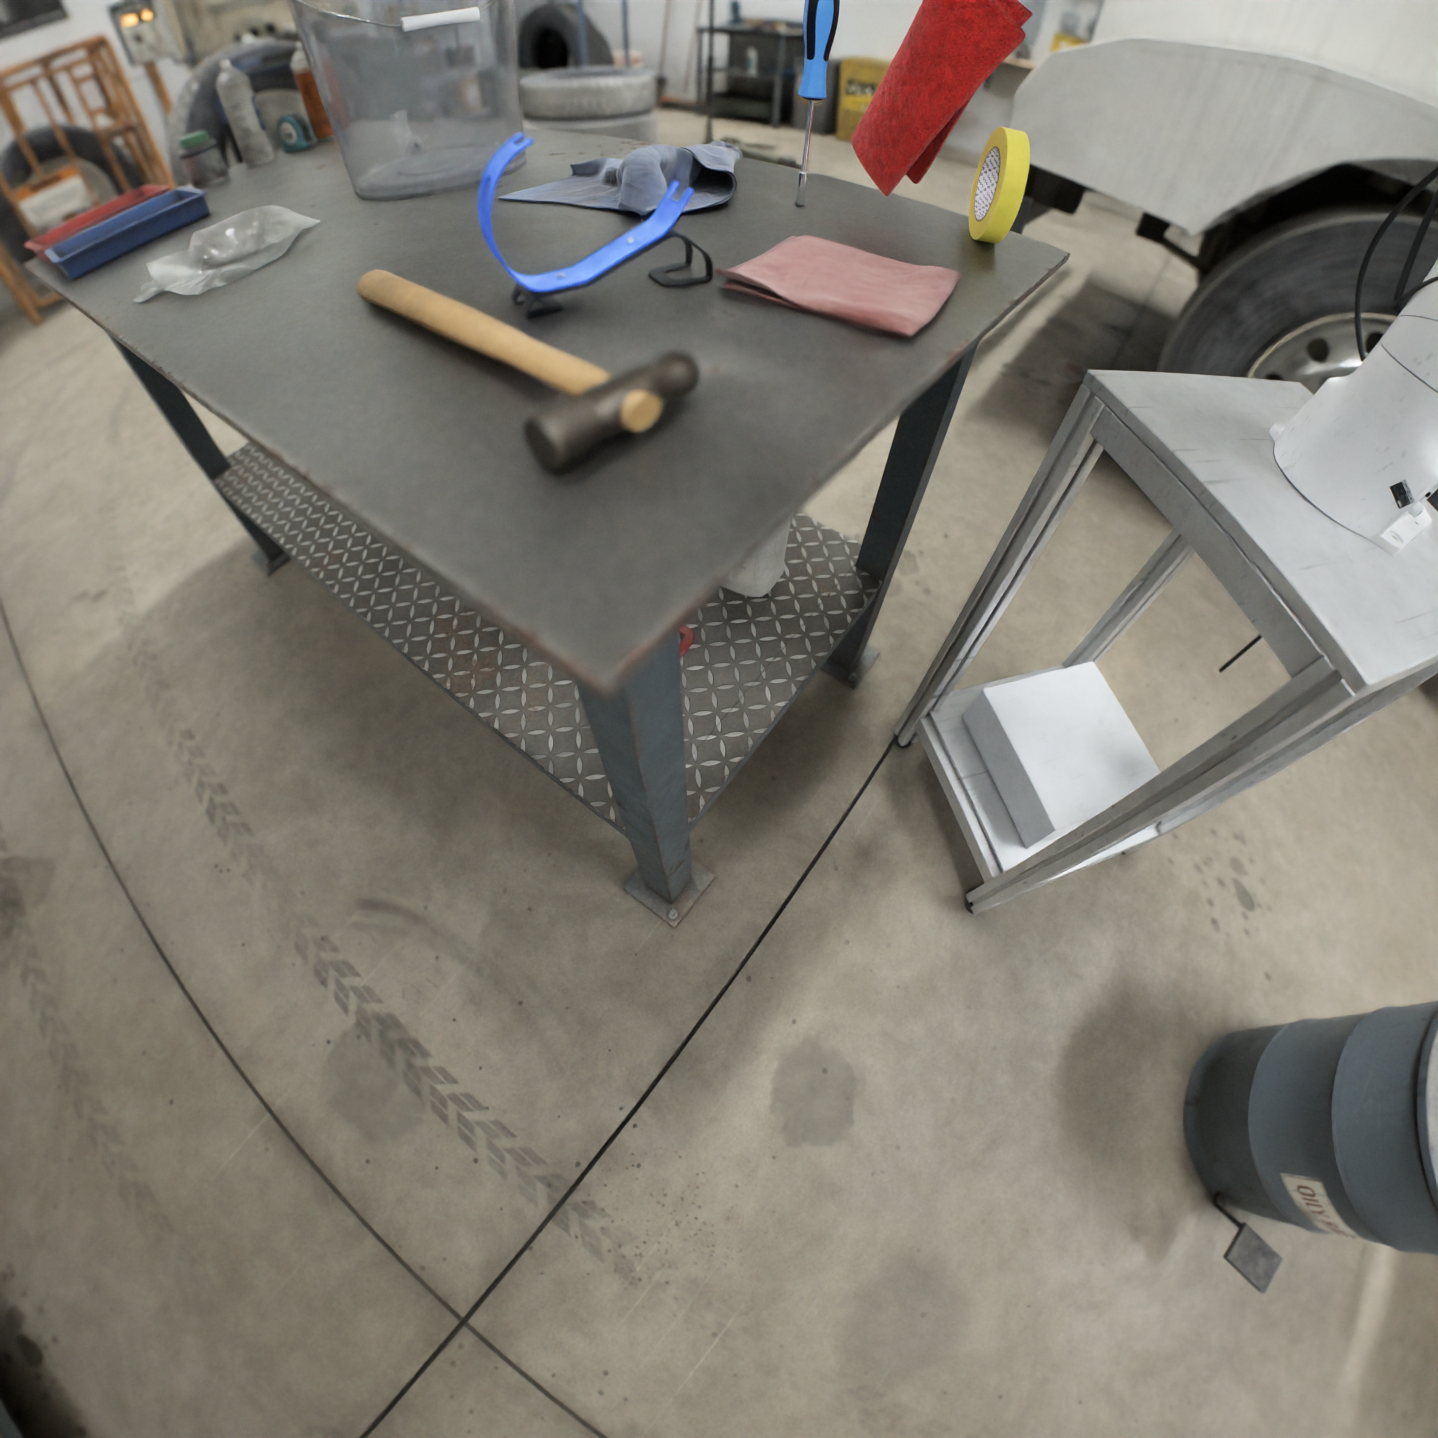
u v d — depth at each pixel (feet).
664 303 1.399
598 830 3.574
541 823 3.578
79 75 7.057
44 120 7.082
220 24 8.460
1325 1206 1.775
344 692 3.987
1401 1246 1.479
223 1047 2.744
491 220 1.791
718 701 2.928
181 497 5.112
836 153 12.925
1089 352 7.330
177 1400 1.724
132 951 2.933
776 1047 2.984
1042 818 2.902
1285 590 1.268
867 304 1.411
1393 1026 1.841
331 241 1.758
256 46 5.454
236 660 4.092
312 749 3.744
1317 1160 1.840
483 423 1.100
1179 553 2.702
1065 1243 2.433
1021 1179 2.620
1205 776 1.637
